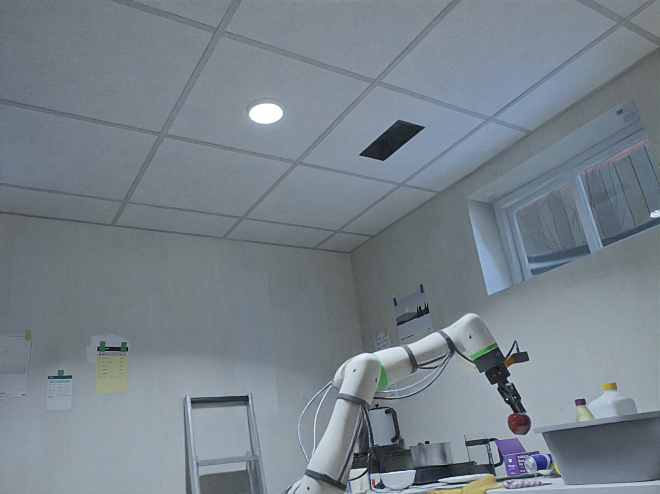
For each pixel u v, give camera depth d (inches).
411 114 88.91
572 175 100.32
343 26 69.29
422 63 77.61
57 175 93.41
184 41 68.51
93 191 99.71
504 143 100.93
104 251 110.55
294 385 121.55
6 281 99.17
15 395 93.31
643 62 82.87
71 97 75.65
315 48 72.34
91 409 98.62
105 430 98.54
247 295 123.82
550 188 105.46
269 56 72.74
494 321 101.62
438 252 116.06
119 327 106.53
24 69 69.75
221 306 119.47
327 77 78.03
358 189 111.15
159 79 74.36
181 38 67.99
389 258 129.88
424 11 68.54
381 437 109.85
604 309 84.02
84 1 61.24
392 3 66.72
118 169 93.89
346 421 64.21
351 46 72.78
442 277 114.28
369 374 66.64
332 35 70.52
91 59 69.50
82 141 85.30
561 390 88.70
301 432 118.23
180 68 72.87
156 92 76.74
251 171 99.66
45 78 71.67
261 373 118.49
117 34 66.20
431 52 75.70
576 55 79.78
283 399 118.91
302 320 128.97
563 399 88.24
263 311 124.43
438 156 102.33
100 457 96.53
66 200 101.58
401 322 123.76
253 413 111.18
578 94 89.15
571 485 56.25
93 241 110.14
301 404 120.71
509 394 71.98
